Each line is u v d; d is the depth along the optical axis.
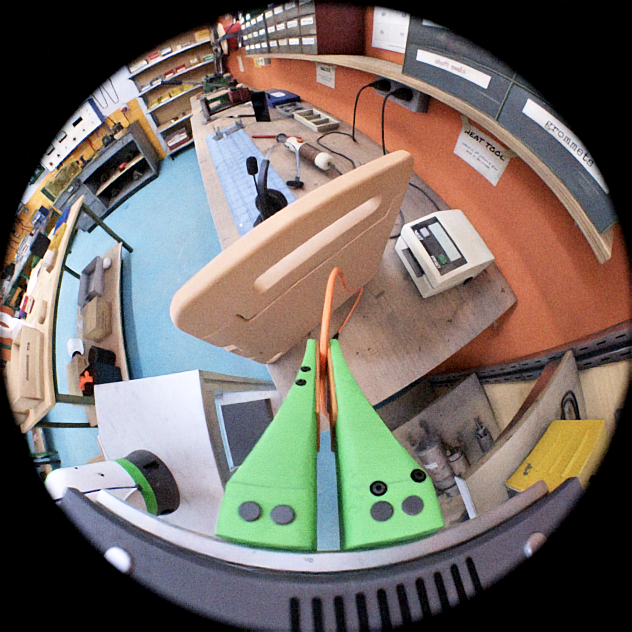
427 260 0.345
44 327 0.498
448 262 0.330
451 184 0.447
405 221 0.470
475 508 0.185
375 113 0.503
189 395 0.348
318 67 0.503
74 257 1.766
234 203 0.509
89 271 1.326
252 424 0.930
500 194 0.326
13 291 1.089
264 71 0.841
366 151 0.566
